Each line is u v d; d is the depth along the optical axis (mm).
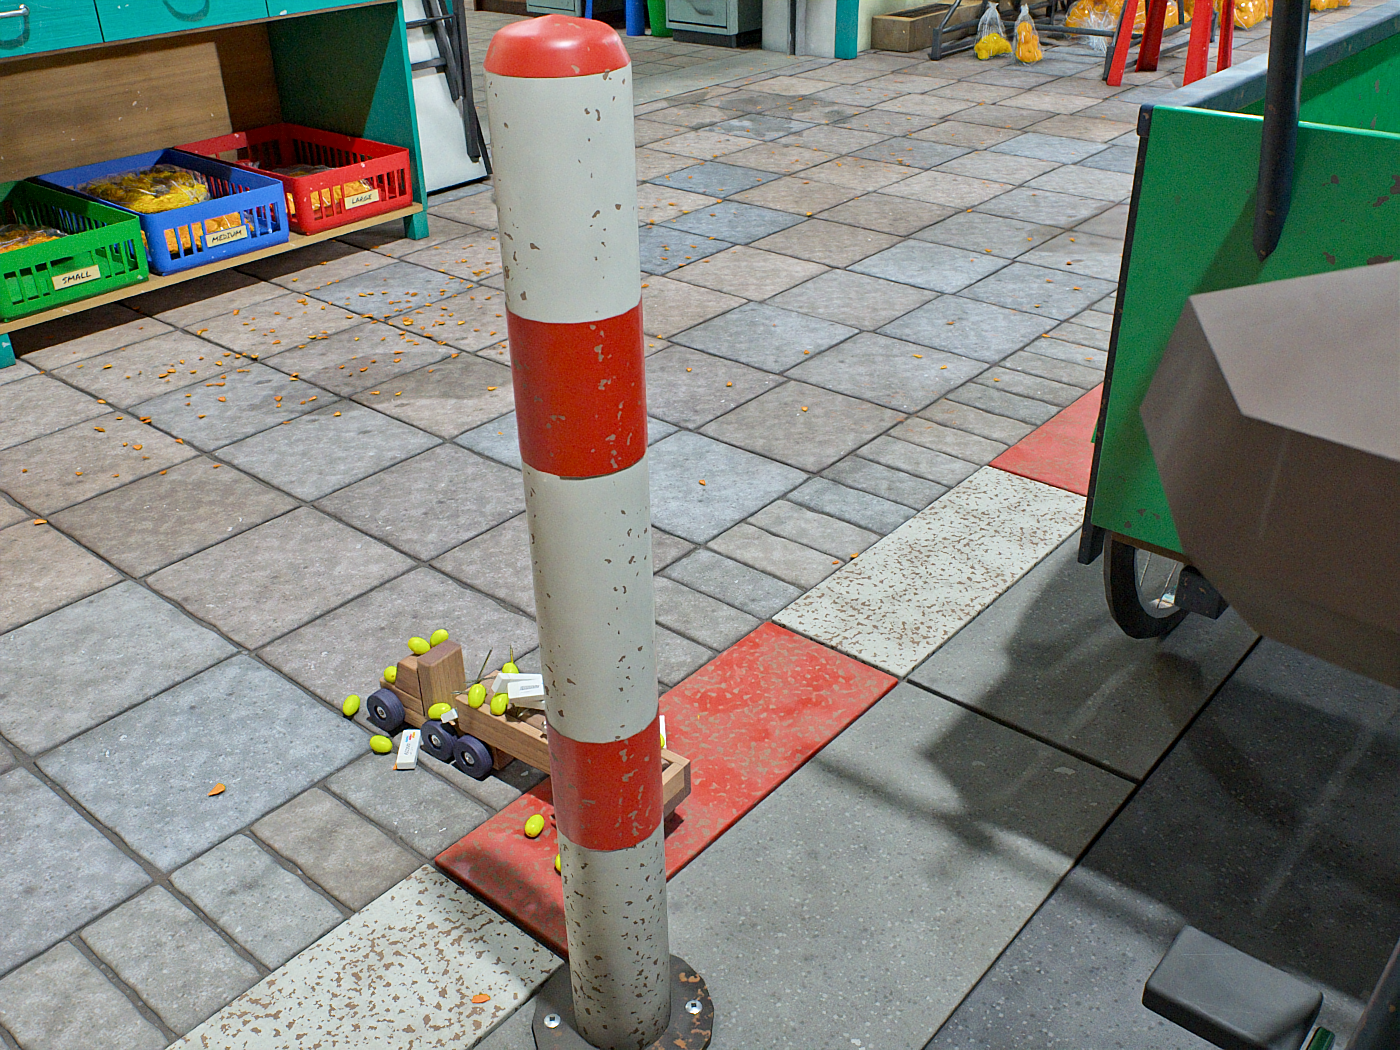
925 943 1289
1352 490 200
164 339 2780
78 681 1707
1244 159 943
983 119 4408
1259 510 211
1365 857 1380
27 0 2453
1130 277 1035
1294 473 206
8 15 2397
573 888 1088
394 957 1287
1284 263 953
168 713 1645
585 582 922
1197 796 1467
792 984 1249
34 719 1638
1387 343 217
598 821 1034
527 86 755
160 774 1542
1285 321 235
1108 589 1533
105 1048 1205
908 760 1531
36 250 2621
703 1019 1203
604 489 889
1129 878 1360
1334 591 205
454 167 3786
